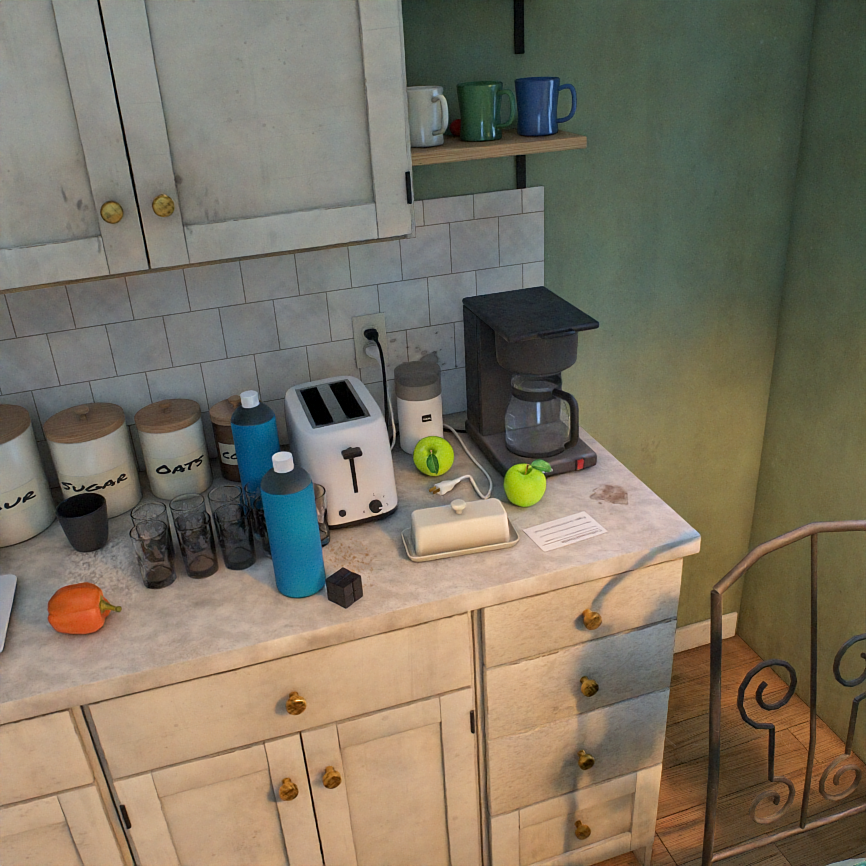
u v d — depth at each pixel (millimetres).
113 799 1338
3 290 1246
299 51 1225
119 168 1208
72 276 1249
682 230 1919
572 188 1795
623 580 1443
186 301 1638
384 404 1729
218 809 1388
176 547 1491
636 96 1753
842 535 2026
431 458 1618
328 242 1347
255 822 1426
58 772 1251
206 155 1245
